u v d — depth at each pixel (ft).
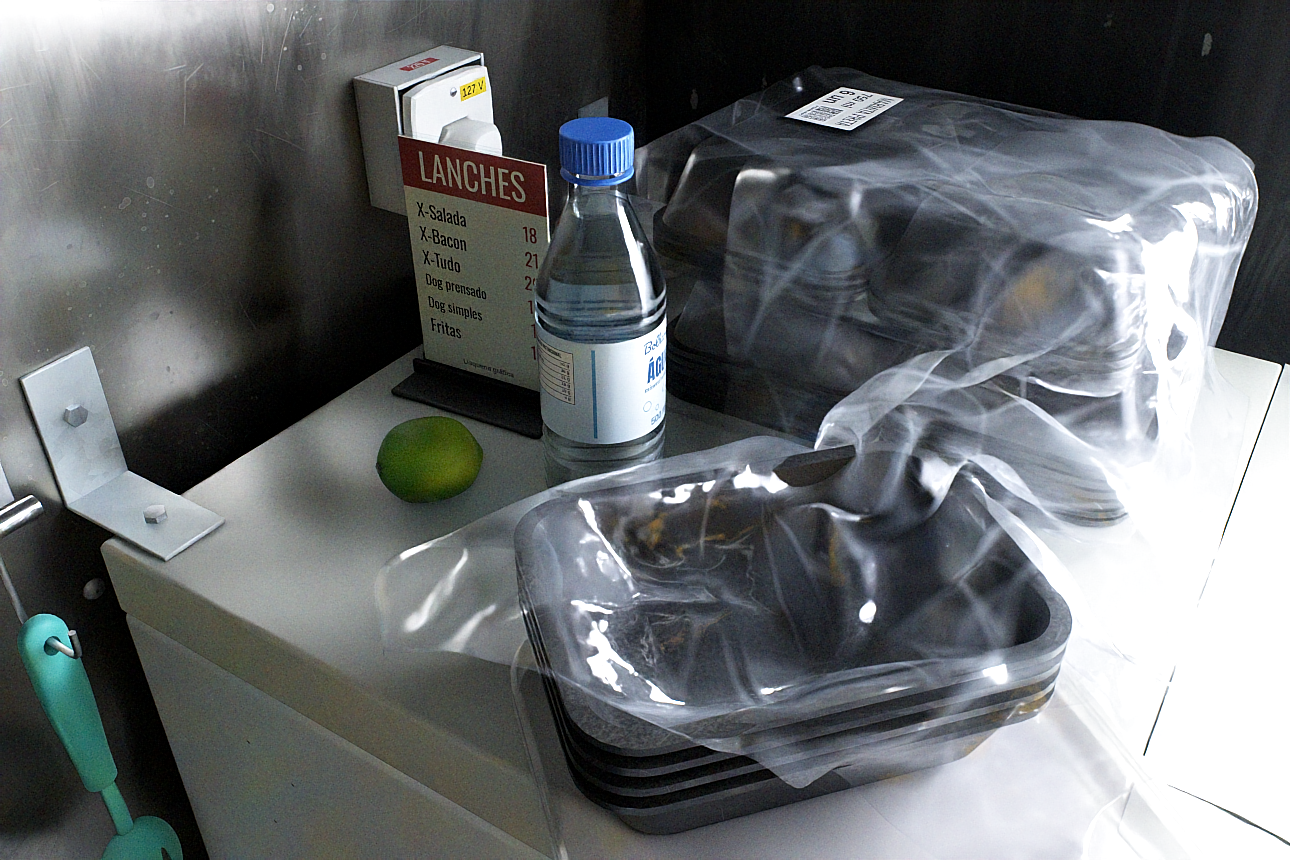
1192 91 2.573
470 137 2.415
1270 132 2.528
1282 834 1.556
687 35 3.191
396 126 2.375
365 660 1.799
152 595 2.005
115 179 1.994
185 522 2.063
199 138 2.113
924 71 2.879
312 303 2.481
